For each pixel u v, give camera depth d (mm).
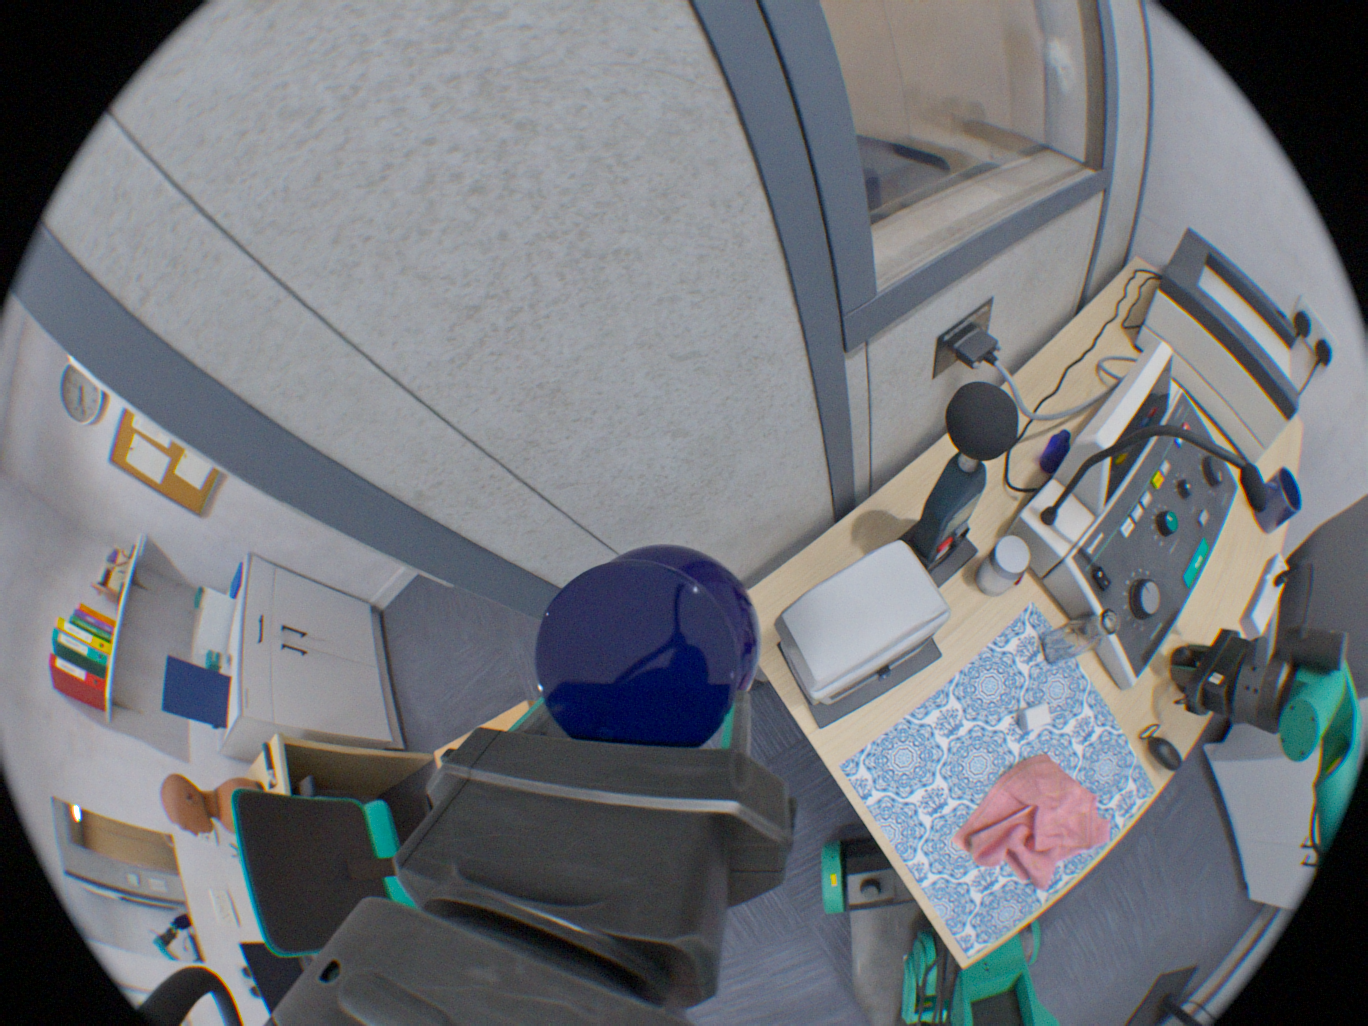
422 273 158
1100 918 509
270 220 94
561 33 95
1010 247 333
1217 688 193
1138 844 558
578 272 200
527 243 175
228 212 75
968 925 306
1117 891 524
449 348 194
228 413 134
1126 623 325
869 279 287
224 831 765
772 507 486
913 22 396
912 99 631
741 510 457
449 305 178
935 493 360
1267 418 204
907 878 367
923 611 284
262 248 100
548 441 274
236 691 962
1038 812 316
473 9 68
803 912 915
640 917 69
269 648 1209
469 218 150
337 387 171
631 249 203
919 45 454
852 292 291
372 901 52
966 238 311
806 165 195
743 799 102
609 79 124
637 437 311
